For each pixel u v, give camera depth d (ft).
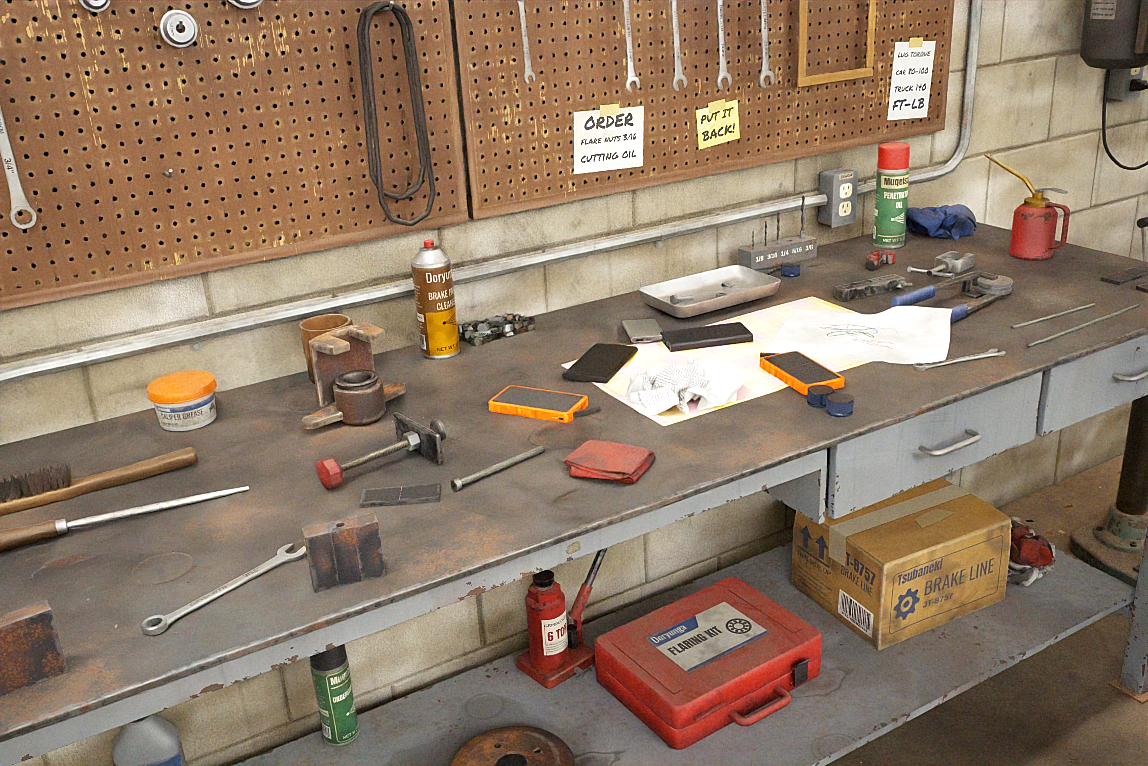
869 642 7.071
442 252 5.897
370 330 5.243
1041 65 8.421
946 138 8.126
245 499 4.632
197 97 5.255
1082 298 6.392
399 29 5.661
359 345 5.360
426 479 4.712
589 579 7.029
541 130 6.269
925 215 7.713
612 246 6.776
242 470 4.890
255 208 5.564
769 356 5.658
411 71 5.671
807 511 5.265
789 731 6.367
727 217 7.185
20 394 5.336
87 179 5.117
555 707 6.674
